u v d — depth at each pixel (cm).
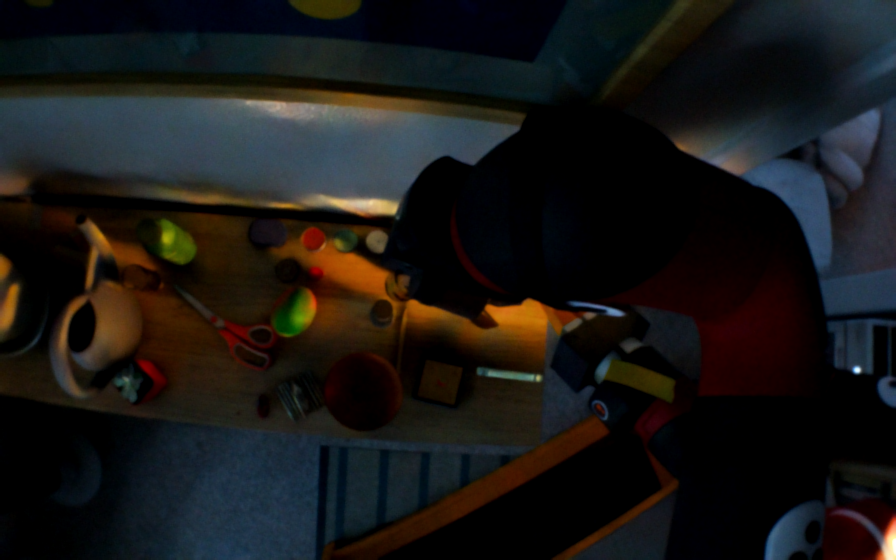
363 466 155.1
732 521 22.3
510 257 23.4
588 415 167.1
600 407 52.8
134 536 142.1
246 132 52.0
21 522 136.0
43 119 46.7
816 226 152.6
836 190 183.6
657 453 50.3
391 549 138.8
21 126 48.1
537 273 22.2
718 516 23.0
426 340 83.0
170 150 57.2
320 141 54.1
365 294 82.5
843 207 194.5
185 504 146.1
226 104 45.3
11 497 103.0
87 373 74.5
